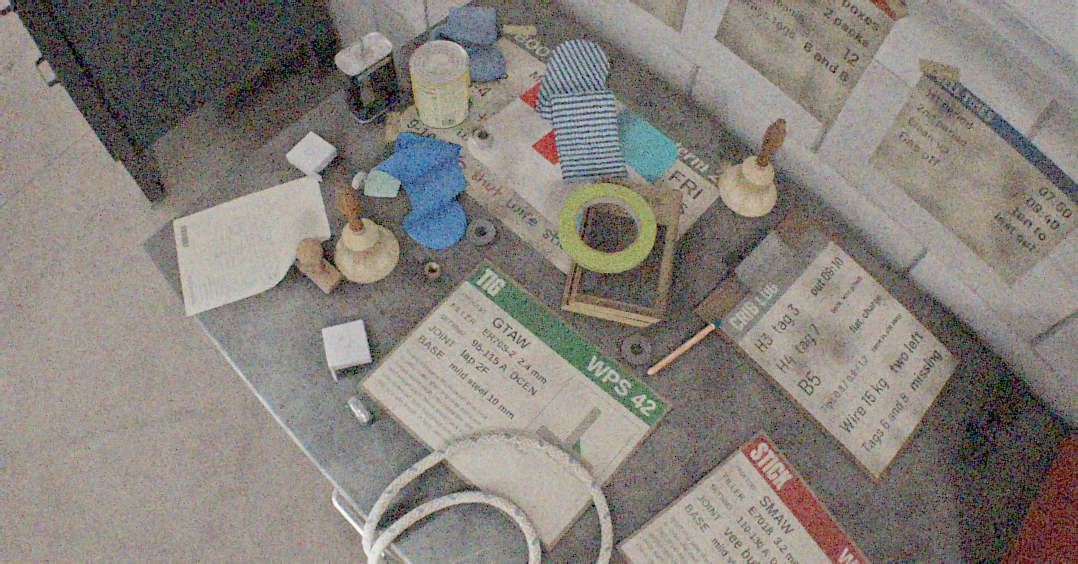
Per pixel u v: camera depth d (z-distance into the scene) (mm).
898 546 768
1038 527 712
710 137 1020
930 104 734
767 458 818
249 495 1515
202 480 1524
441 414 839
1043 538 681
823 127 901
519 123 1020
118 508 1481
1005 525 771
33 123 1969
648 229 898
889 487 801
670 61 1045
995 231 766
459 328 886
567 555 772
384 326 888
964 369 868
